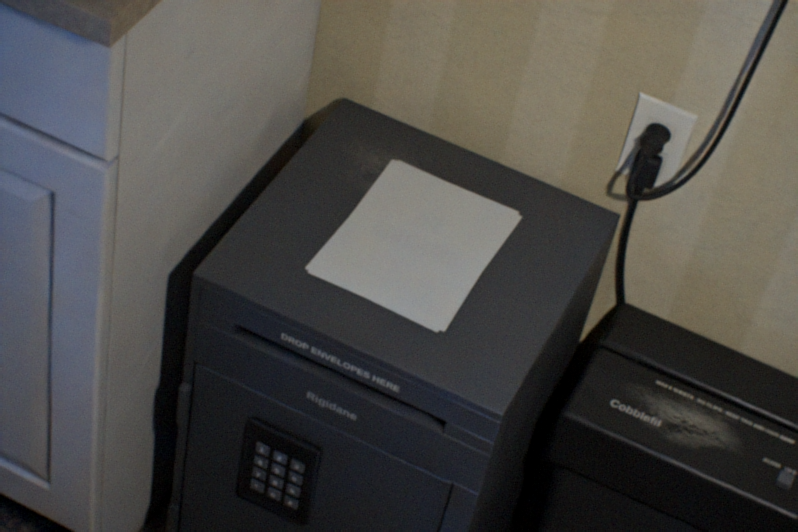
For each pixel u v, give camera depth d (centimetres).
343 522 194.0
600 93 190.7
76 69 156.1
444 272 185.5
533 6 187.7
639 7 181.9
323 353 178.2
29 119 163.0
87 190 165.4
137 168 168.9
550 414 215.5
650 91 187.6
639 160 185.5
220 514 203.6
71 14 148.0
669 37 182.4
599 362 194.2
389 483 186.2
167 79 166.6
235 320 181.3
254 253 183.3
